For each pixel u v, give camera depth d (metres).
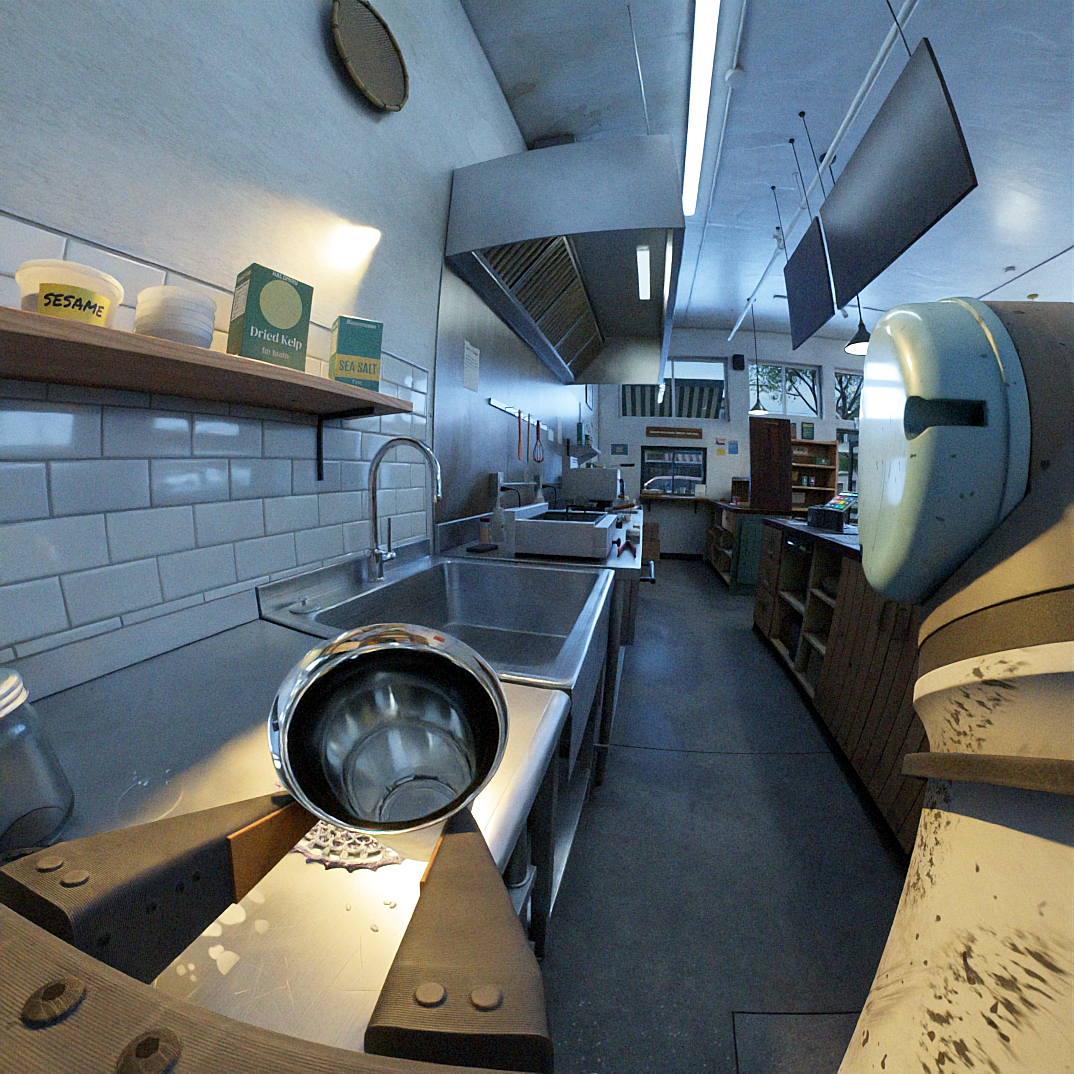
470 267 1.283
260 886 0.148
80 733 0.211
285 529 0.684
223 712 0.321
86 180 0.206
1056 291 1.563
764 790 1.123
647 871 0.859
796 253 1.812
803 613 1.824
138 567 0.388
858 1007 0.335
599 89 1.342
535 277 1.585
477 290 1.441
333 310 0.740
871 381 0.073
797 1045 0.308
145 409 0.381
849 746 1.092
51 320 0.161
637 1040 0.388
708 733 1.540
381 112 0.682
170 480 0.437
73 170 0.187
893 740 0.842
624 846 0.967
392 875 0.183
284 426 0.660
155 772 0.208
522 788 0.284
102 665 0.315
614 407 5.485
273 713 0.104
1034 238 1.236
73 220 0.212
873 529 0.073
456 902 0.053
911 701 0.804
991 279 1.876
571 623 1.085
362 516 0.927
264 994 0.088
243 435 0.567
